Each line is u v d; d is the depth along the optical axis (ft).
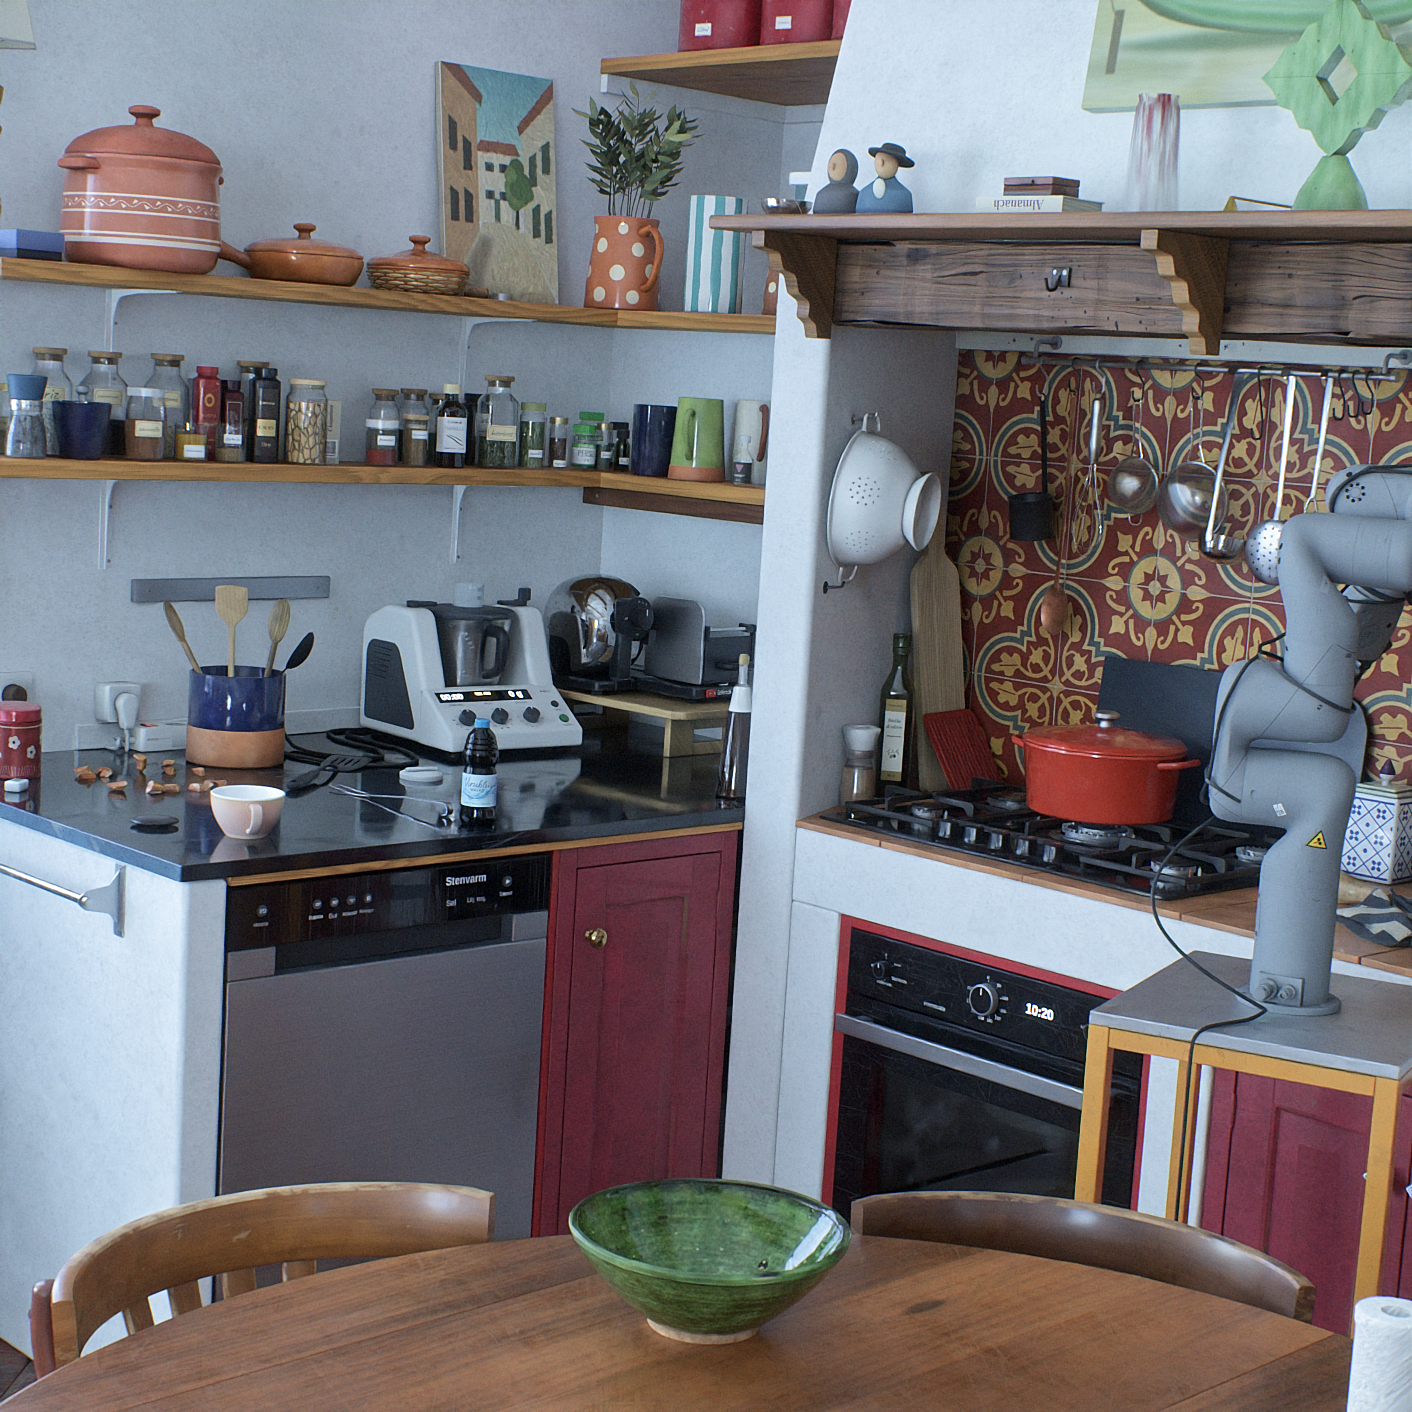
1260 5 11.153
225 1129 11.682
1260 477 13.482
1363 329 10.717
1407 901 11.840
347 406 15.345
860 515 13.244
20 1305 12.680
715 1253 7.381
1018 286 12.130
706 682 15.577
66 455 13.417
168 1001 11.463
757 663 13.597
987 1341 7.142
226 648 14.942
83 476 13.354
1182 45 11.446
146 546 14.441
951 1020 12.689
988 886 12.447
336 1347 6.809
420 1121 12.489
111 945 11.827
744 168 17.561
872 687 14.296
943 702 14.684
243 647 15.030
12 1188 12.685
